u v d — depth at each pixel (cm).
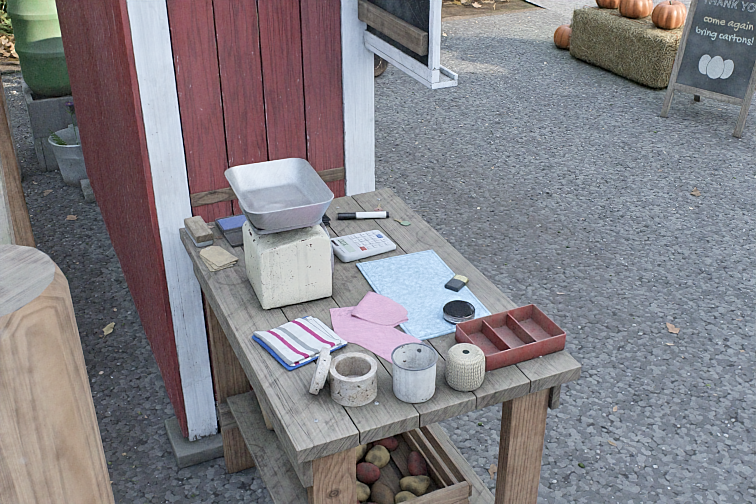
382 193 241.9
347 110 235.0
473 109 533.9
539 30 694.1
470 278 201.5
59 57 430.6
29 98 440.0
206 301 231.0
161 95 212.2
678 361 306.3
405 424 158.9
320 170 240.7
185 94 215.2
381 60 584.1
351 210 232.7
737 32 483.3
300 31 221.4
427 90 565.7
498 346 175.8
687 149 476.8
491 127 507.1
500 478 187.0
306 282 189.4
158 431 275.2
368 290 197.0
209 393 258.3
